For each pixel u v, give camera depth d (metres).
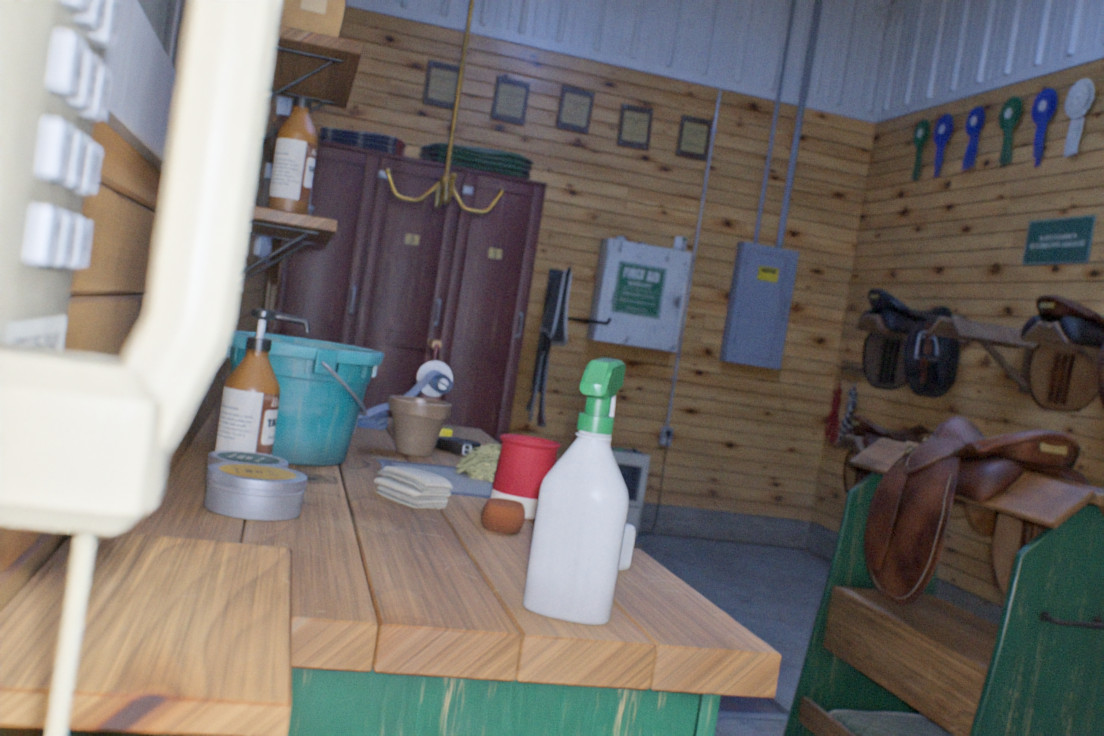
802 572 5.963
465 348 5.569
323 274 5.369
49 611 0.626
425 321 5.514
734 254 6.438
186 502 1.210
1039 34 5.163
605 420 0.959
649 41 6.202
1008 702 2.295
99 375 0.307
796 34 6.423
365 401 5.470
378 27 5.822
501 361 5.629
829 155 6.552
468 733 0.910
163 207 0.317
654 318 6.163
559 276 5.715
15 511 0.302
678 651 0.930
